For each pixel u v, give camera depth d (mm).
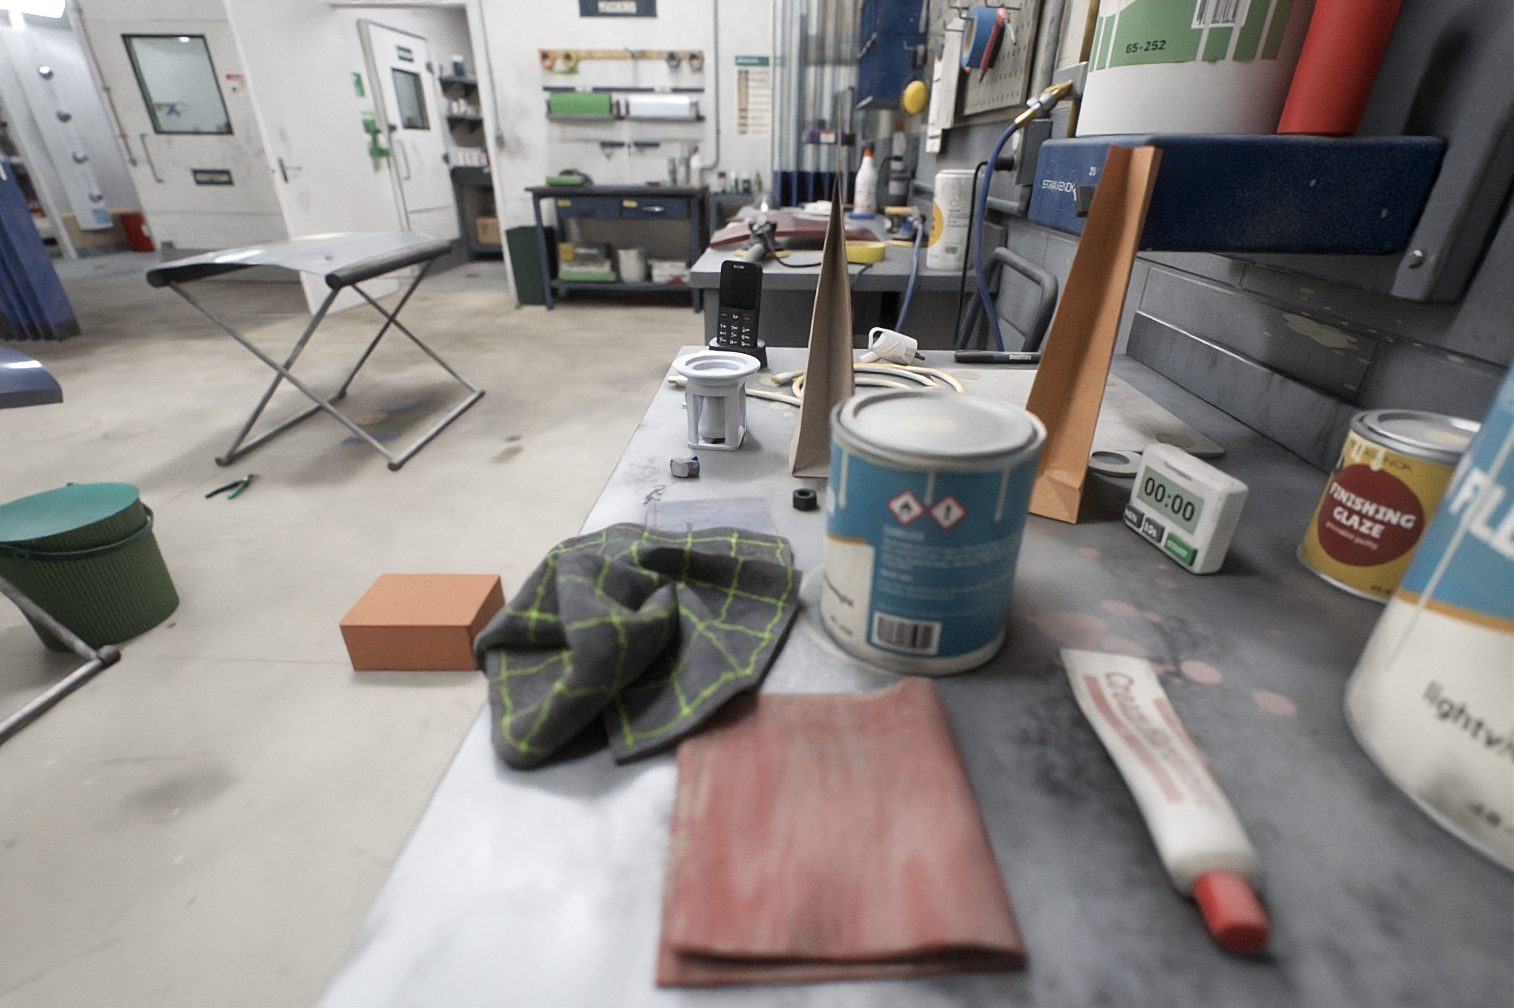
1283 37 499
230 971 1061
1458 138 473
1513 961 234
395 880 256
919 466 307
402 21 6339
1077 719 332
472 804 286
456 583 1768
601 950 234
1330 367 616
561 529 2309
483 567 2094
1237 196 496
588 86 5268
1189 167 488
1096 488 564
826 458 578
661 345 4512
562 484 2620
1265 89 513
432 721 1529
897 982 226
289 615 1870
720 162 5484
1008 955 231
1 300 3839
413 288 3232
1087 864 264
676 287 5381
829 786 288
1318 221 501
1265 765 308
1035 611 411
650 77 5236
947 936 226
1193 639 389
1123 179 432
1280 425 649
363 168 5532
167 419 3202
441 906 247
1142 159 411
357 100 5709
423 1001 220
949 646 350
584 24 5097
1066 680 357
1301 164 485
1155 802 266
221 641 1769
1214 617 407
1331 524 435
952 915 230
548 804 286
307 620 1851
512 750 298
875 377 838
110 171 8070
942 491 310
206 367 3962
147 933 1111
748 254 1570
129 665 1684
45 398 1436
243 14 4326
